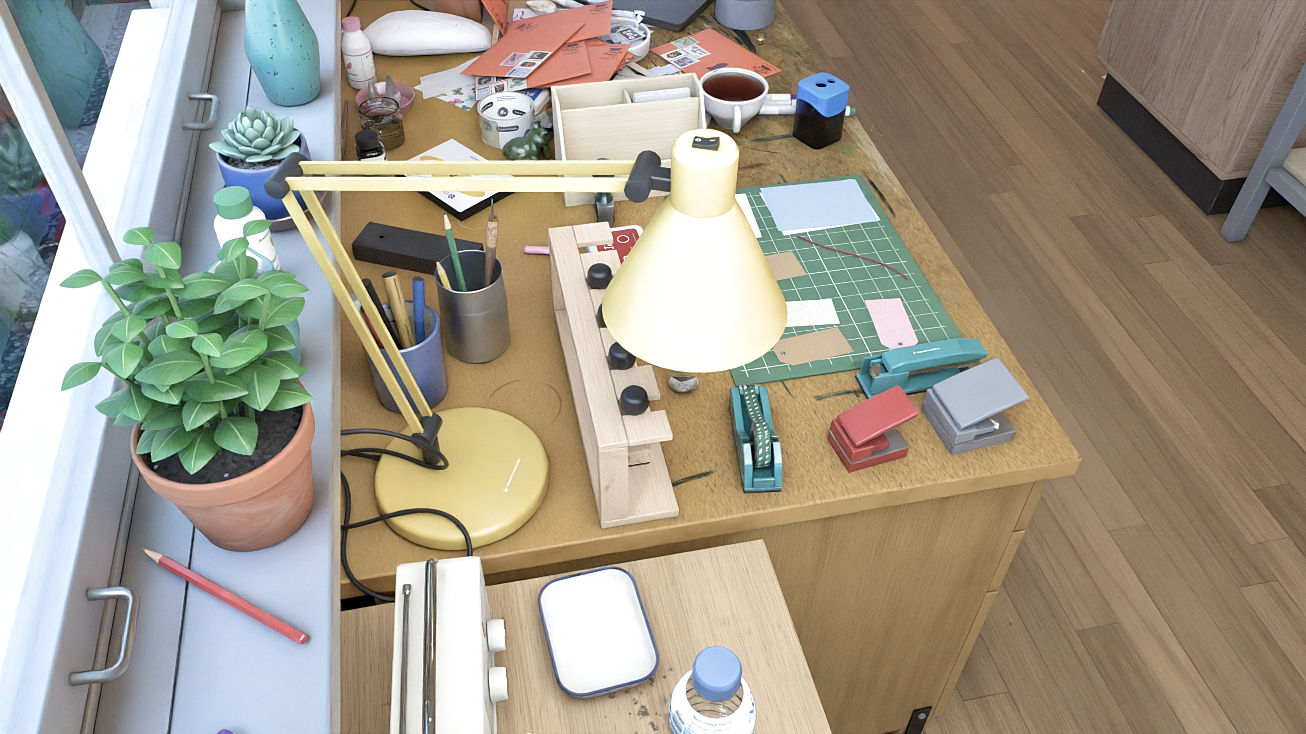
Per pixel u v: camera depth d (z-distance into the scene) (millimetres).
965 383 1109
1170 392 2224
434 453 976
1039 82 3163
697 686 696
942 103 3067
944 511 1158
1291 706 1709
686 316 763
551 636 935
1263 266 2537
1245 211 2536
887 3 3533
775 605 970
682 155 713
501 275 1141
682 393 1165
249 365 643
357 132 1541
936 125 2980
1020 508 1188
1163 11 2708
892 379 1147
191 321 578
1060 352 2309
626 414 970
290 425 709
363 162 819
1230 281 2494
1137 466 2075
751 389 1128
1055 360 2290
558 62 1618
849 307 1269
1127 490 2030
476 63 1668
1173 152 2774
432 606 776
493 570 1021
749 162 1498
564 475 1078
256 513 693
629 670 918
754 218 1396
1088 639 1794
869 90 3116
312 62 1130
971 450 1110
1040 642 1788
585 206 1416
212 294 628
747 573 995
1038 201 2719
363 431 936
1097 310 2412
